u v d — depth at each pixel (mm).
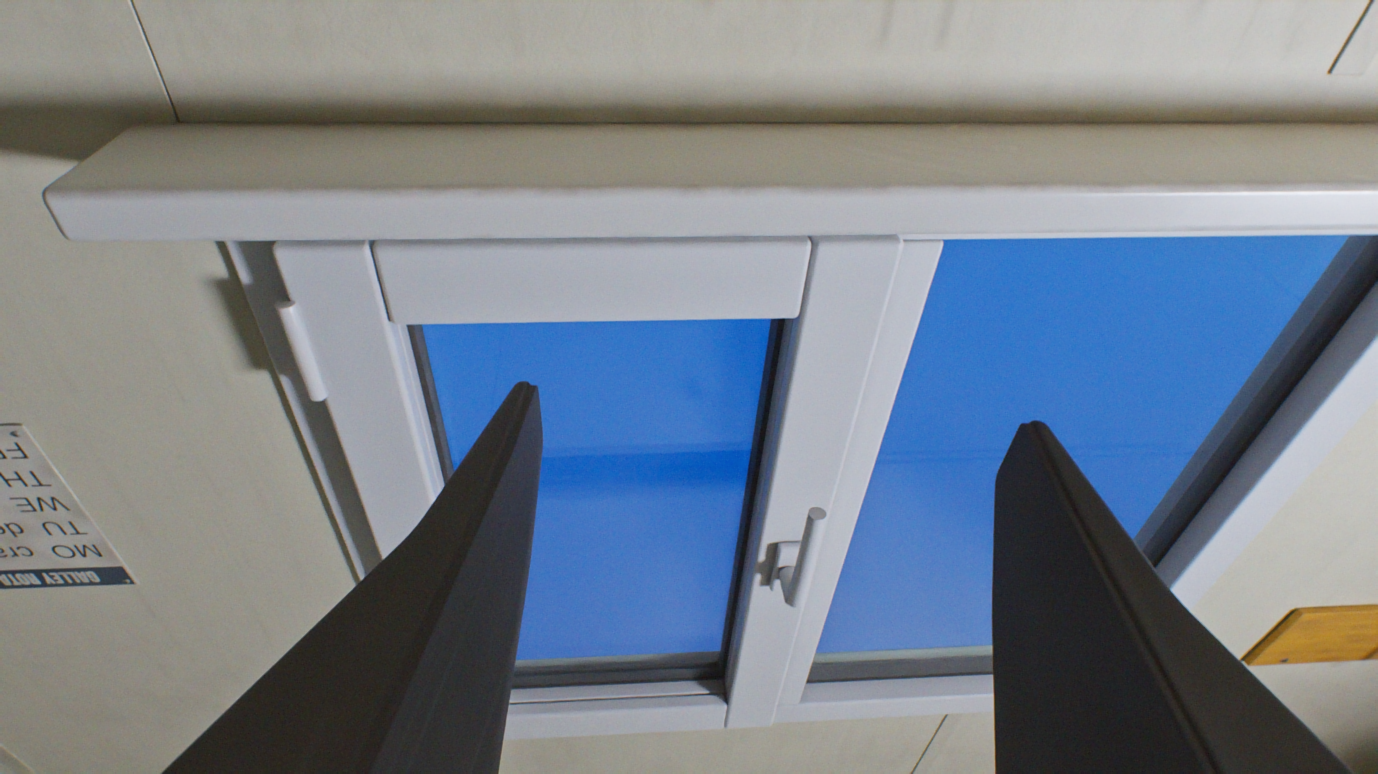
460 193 371
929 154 419
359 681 65
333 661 66
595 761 1024
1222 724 64
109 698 836
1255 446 706
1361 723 1109
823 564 744
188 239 377
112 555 670
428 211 375
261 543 678
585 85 432
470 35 410
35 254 478
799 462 612
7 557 663
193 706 859
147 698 841
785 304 508
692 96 440
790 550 674
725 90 439
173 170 378
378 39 409
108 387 552
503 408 94
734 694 865
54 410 562
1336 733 1128
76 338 522
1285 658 932
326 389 528
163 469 610
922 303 542
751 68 432
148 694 836
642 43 419
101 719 865
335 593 735
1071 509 84
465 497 82
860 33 423
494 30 409
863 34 424
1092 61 442
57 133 430
